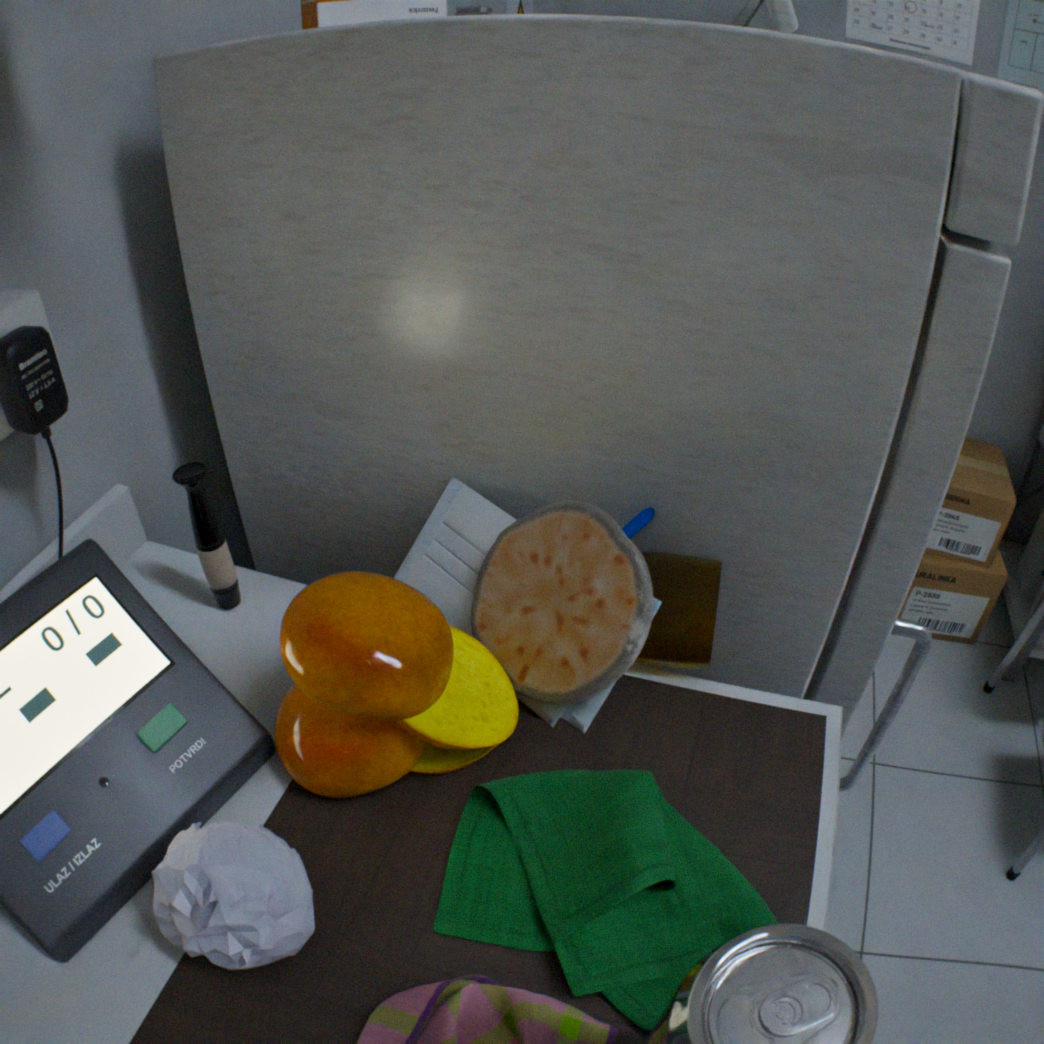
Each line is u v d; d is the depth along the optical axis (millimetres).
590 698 467
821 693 563
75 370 526
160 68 431
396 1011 303
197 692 426
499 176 416
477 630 502
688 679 498
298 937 315
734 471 478
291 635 386
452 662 415
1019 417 1633
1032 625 1371
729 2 1340
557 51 361
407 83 397
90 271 516
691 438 475
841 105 327
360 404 549
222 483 747
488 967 339
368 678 374
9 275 439
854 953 183
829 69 318
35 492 508
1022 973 975
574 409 492
